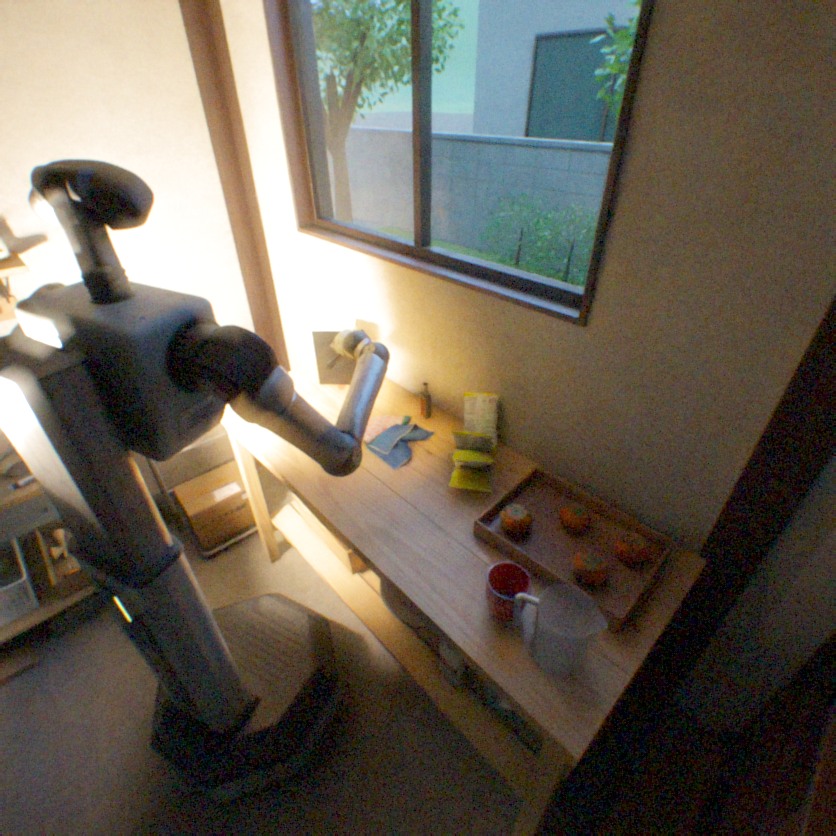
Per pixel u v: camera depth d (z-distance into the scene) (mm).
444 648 1316
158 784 1374
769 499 885
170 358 753
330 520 1136
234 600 1868
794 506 858
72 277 1635
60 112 1443
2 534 1341
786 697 920
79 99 1461
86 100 1473
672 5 703
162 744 1281
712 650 1130
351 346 1192
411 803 1333
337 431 973
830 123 633
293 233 1776
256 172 1794
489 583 916
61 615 1729
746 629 1039
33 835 1282
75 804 1337
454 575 1005
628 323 953
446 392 1483
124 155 1595
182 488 2024
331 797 1346
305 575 1962
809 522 854
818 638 929
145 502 841
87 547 914
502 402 1315
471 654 864
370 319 1630
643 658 856
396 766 1406
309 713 1340
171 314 745
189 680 1074
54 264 1585
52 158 1473
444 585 985
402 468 1290
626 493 1129
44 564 1779
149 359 722
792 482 844
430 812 1316
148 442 813
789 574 919
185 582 959
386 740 1462
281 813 1317
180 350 743
